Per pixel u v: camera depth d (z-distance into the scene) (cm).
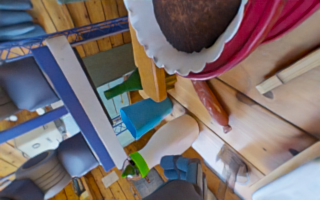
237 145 23.7
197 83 21.9
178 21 10.9
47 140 159.2
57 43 38.8
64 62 40.3
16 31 102.4
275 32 12.8
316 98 13.4
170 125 27.9
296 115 15.2
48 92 42.4
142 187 193.9
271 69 15.1
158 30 14.1
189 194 10.1
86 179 245.7
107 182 252.2
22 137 150.0
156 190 10.3
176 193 9.8
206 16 9.2
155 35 14.1
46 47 39.3
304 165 11.8
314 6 10.5
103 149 52.6
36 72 40.2
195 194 10.3
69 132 191.0
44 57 39.4
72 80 42.0
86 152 50.9
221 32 9.4
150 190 195.5
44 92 41.9
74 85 42.5
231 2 8.0
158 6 12.0
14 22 101.0
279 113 16.4
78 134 53.8
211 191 212.3
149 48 14.1
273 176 16.0
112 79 128.9
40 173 45.7
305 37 12.2
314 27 11.6
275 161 19.6
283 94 15.3
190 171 13.0
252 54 15.8
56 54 39.1
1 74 38.7
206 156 32.7
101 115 48.2
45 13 116.7
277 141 18.1
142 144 257.9
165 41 14.1
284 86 14.9
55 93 43.9
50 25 122.3
